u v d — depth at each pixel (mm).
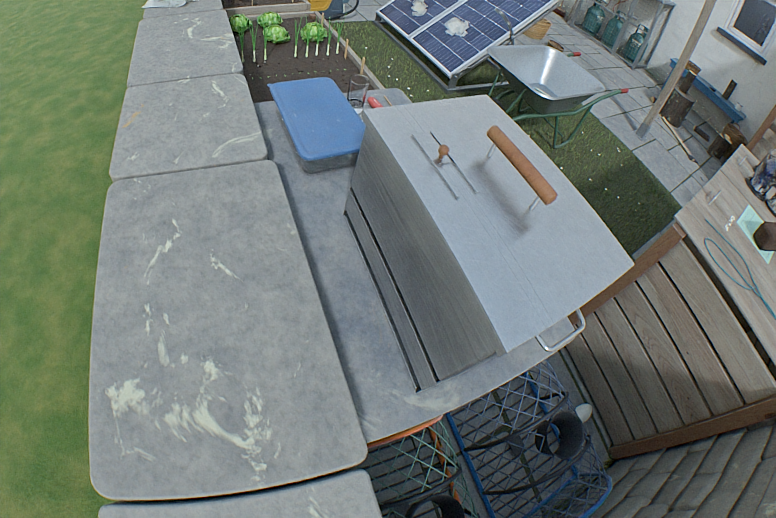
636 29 3115
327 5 3546
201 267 640
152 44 1369
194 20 1549
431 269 455
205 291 602
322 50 2158
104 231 697
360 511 310
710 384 364
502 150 479
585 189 1771
